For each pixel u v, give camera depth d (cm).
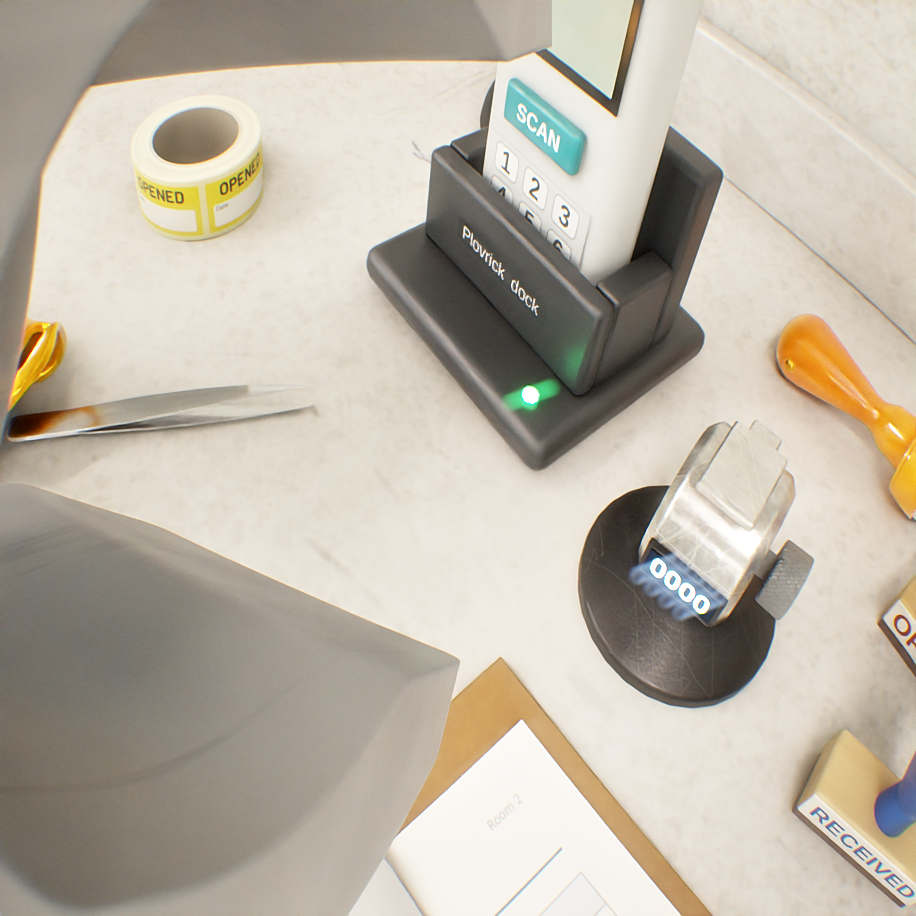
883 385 33.3
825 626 26.0
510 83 24.9
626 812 21.8
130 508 24.8
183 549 10.5
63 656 6.5
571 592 25.5
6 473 24.6
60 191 32.9
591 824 21.1
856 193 34.5
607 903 19.9
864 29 31.7
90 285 29.9
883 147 33.9
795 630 25.8
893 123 32.9
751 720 23.8
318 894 5.8
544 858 20.4
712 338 33.1
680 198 25.4
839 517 28.8
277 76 39.9
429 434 28.2
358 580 24.7
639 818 21.7
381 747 6.7
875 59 32.0
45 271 30.1
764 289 35.5
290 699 6.7
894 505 29.5
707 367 32.1
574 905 19.8
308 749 6.1
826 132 34.3
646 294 26.4
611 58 21.5
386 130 38.1
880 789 21.0
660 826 21.6
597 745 22.8
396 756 7.3
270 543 24.9
